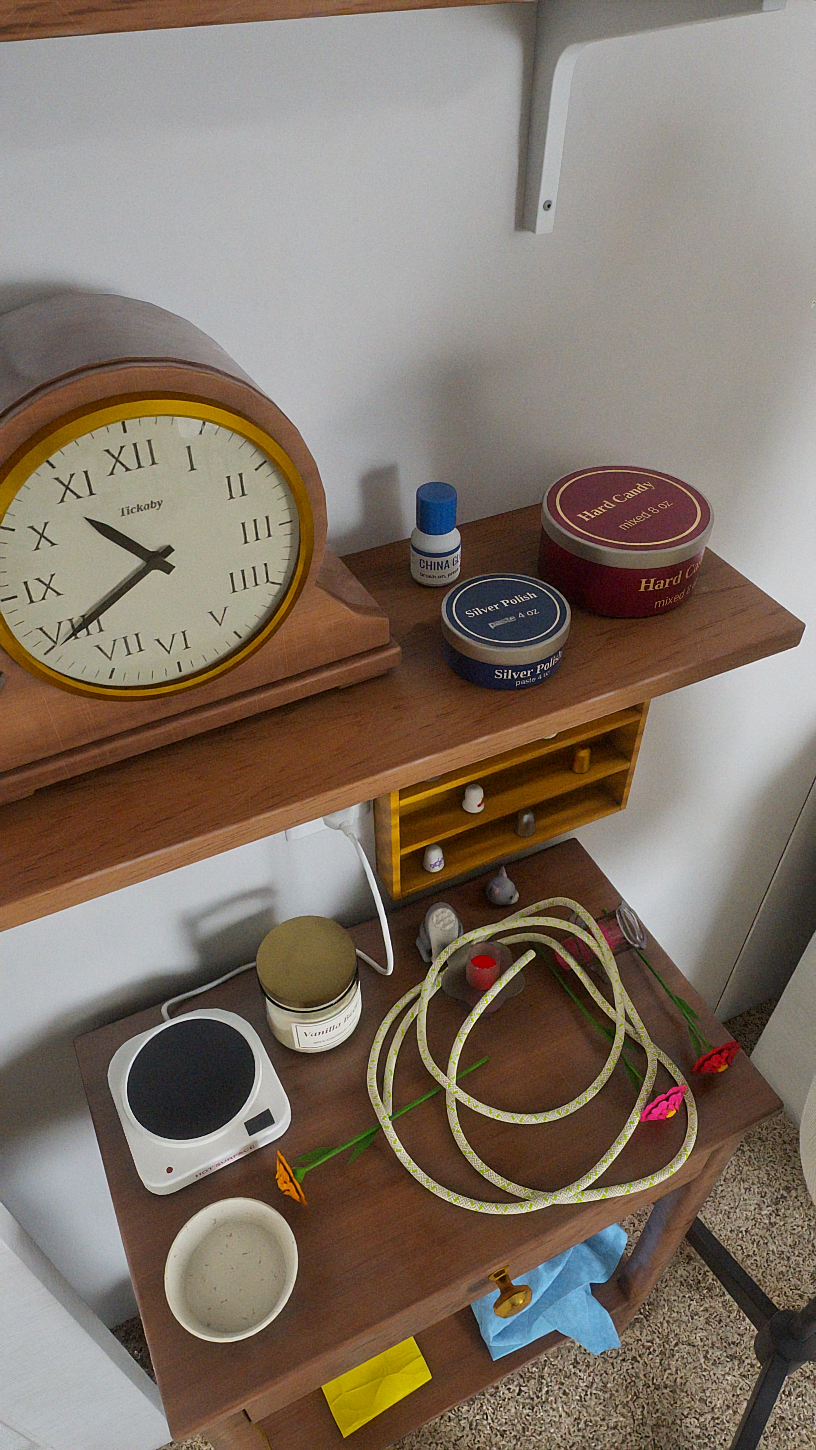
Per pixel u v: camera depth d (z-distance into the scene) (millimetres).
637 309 624
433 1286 681
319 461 591
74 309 417
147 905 786
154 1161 723
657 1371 1284
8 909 440
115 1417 1063
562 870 950
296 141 469
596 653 568
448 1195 719
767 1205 1439
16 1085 864
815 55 563
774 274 655
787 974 1647
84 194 444
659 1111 741
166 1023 801
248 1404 639
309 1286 681
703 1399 1261
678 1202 931
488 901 923
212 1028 799
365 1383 1085
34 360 385
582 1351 1301
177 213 467
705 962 1435
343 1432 1055
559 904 869
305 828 807
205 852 475
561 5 462
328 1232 707
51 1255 1106
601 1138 757
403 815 856
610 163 550
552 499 600
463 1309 1145
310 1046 792
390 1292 678
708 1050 782
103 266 467
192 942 844
